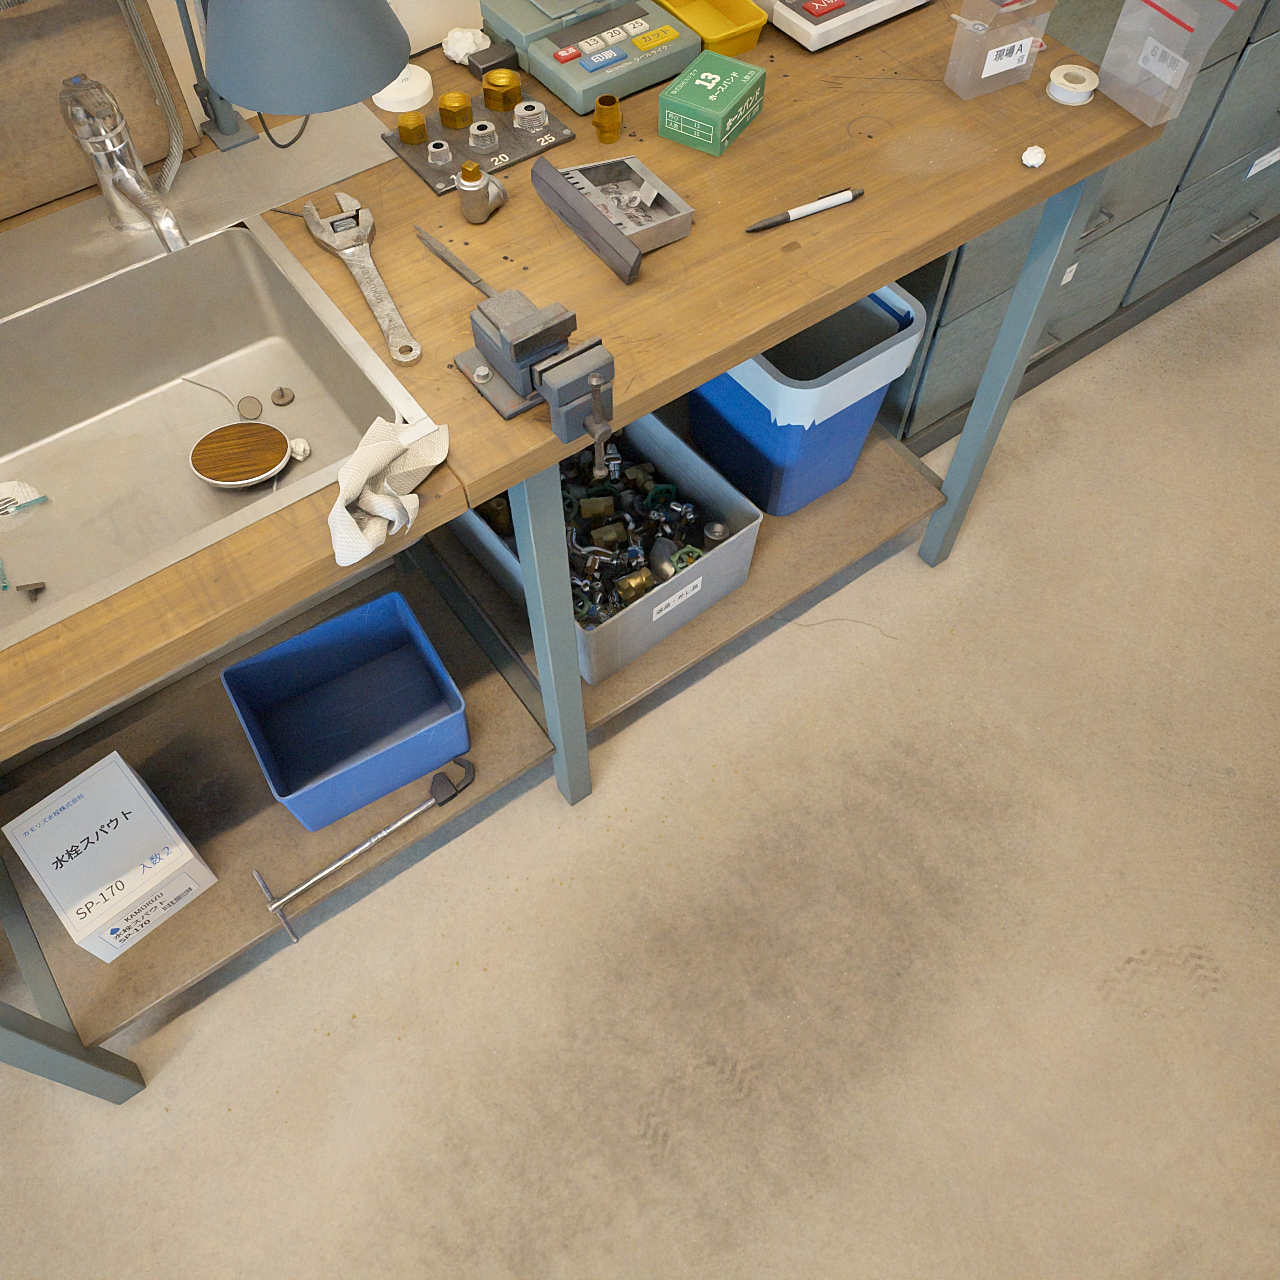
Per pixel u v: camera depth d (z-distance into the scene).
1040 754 1.701
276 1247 1.343
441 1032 1.479
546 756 1.512
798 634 1.820
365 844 1.422
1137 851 1.616
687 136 1.131
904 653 1.800
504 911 1.569
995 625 1.829
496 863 1.607
